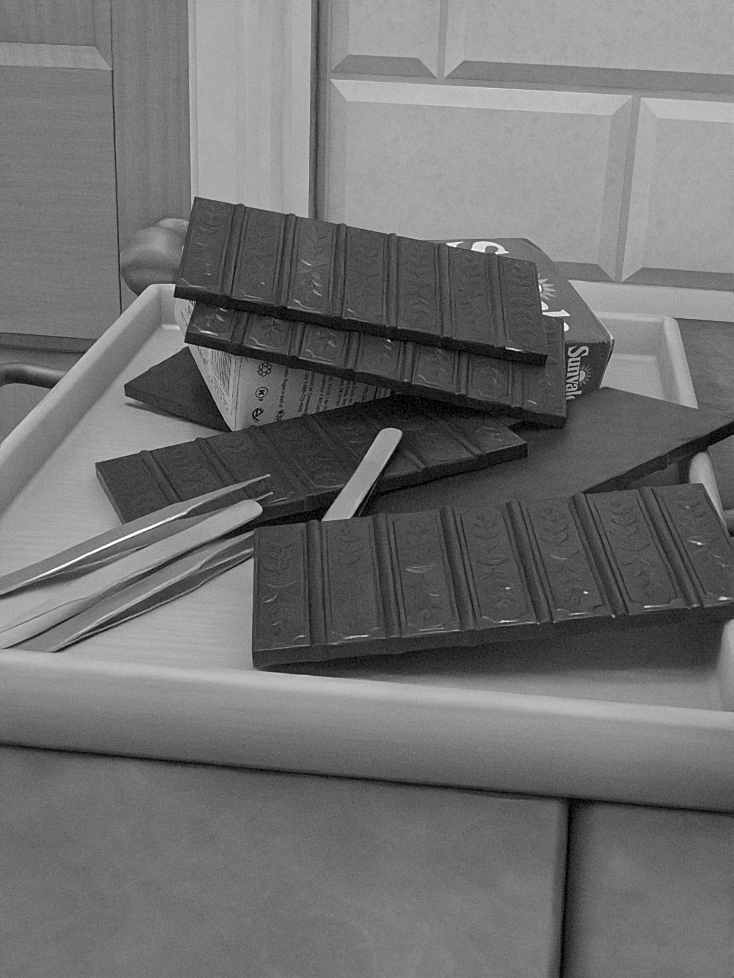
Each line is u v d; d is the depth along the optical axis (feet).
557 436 1.926
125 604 1.572
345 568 1.572
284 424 1.980
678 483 1.958
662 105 2.618
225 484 1.833
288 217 2.126
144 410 2.154
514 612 1.475
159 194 3.494
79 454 1.995
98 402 2.166
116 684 1.354
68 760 1.384
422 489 1.823
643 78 2.602
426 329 1.984
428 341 1.988
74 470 1.945
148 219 3.522
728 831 1.314
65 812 1.311
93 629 1.547
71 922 1.178
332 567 1.575
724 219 2.671
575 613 1.465
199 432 2.081
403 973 1.137
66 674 1.357
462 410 1.972
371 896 1.219
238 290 1.960
